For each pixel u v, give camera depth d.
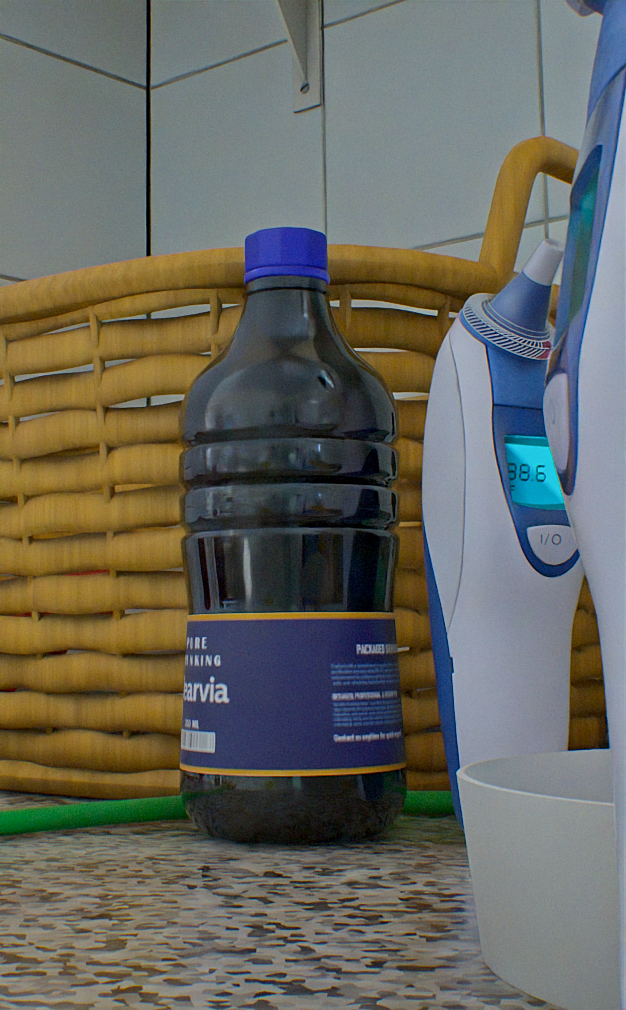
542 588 0.371
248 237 0.425
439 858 0.362
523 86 0.818
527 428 0.377
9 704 0.526
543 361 0.388
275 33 0.944
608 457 0.148
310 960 0.248
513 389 0.379
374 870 0.344
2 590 0.528
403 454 0.467
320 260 0.422
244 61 0.960
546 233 0.803
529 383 0.382
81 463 0.495
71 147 0.960
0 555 0.520
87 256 0.963
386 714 0.397
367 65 0.892
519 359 0.383
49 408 0.501
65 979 0.235
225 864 0.356
